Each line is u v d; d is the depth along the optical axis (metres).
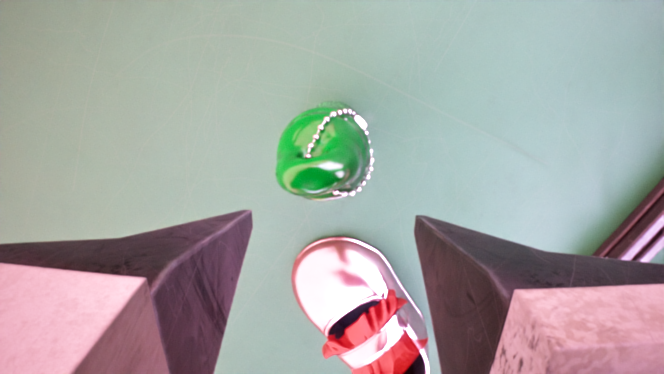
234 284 0.090
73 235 0.239
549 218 0.215
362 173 0.128
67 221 0.236
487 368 0.052
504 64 0.191
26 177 0.228
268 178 0.218
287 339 0.252
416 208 0.218
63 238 0.240
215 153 0.215
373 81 0.198
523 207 0.214
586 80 0.190
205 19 0.193
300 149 0.120
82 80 0.207
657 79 0.187
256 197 0.222
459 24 0.187
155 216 0.230
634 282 0.051
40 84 0.209
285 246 0.230
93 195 0.229
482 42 0.189
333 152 0.110
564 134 0.200
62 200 0.231
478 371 0.055
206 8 0.192
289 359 0.257
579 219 0.214
